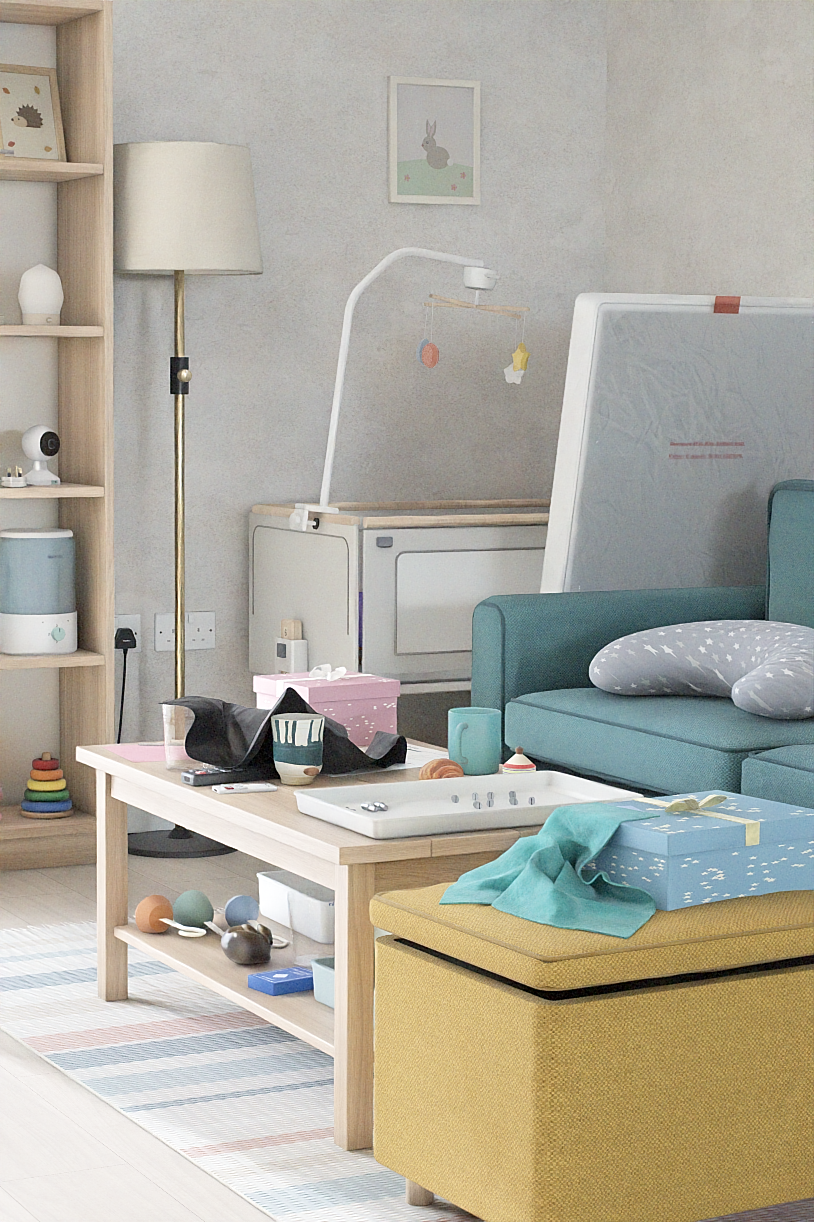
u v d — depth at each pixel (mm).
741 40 5573
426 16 5833
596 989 3294
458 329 5942
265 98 5666
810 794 3954
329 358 5794
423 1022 3024
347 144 5769
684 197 5794
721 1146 2936
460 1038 2952
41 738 5526
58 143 5323
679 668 4649
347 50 5748
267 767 3817
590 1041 2828
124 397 5573
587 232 6081
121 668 5625
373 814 3501
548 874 3035
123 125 5517
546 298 6044
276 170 5693
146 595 5637
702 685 4655
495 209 5960
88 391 5307
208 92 5602
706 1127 2922
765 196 5516
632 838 3018
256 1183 3216
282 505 5697
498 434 6015
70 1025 3985
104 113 5171
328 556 5319
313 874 3431
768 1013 2955
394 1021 3084
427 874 3380
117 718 5630
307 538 5407
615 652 4648
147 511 5621
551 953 2810
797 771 3993
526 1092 2834
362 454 5854
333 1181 3226
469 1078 2938
